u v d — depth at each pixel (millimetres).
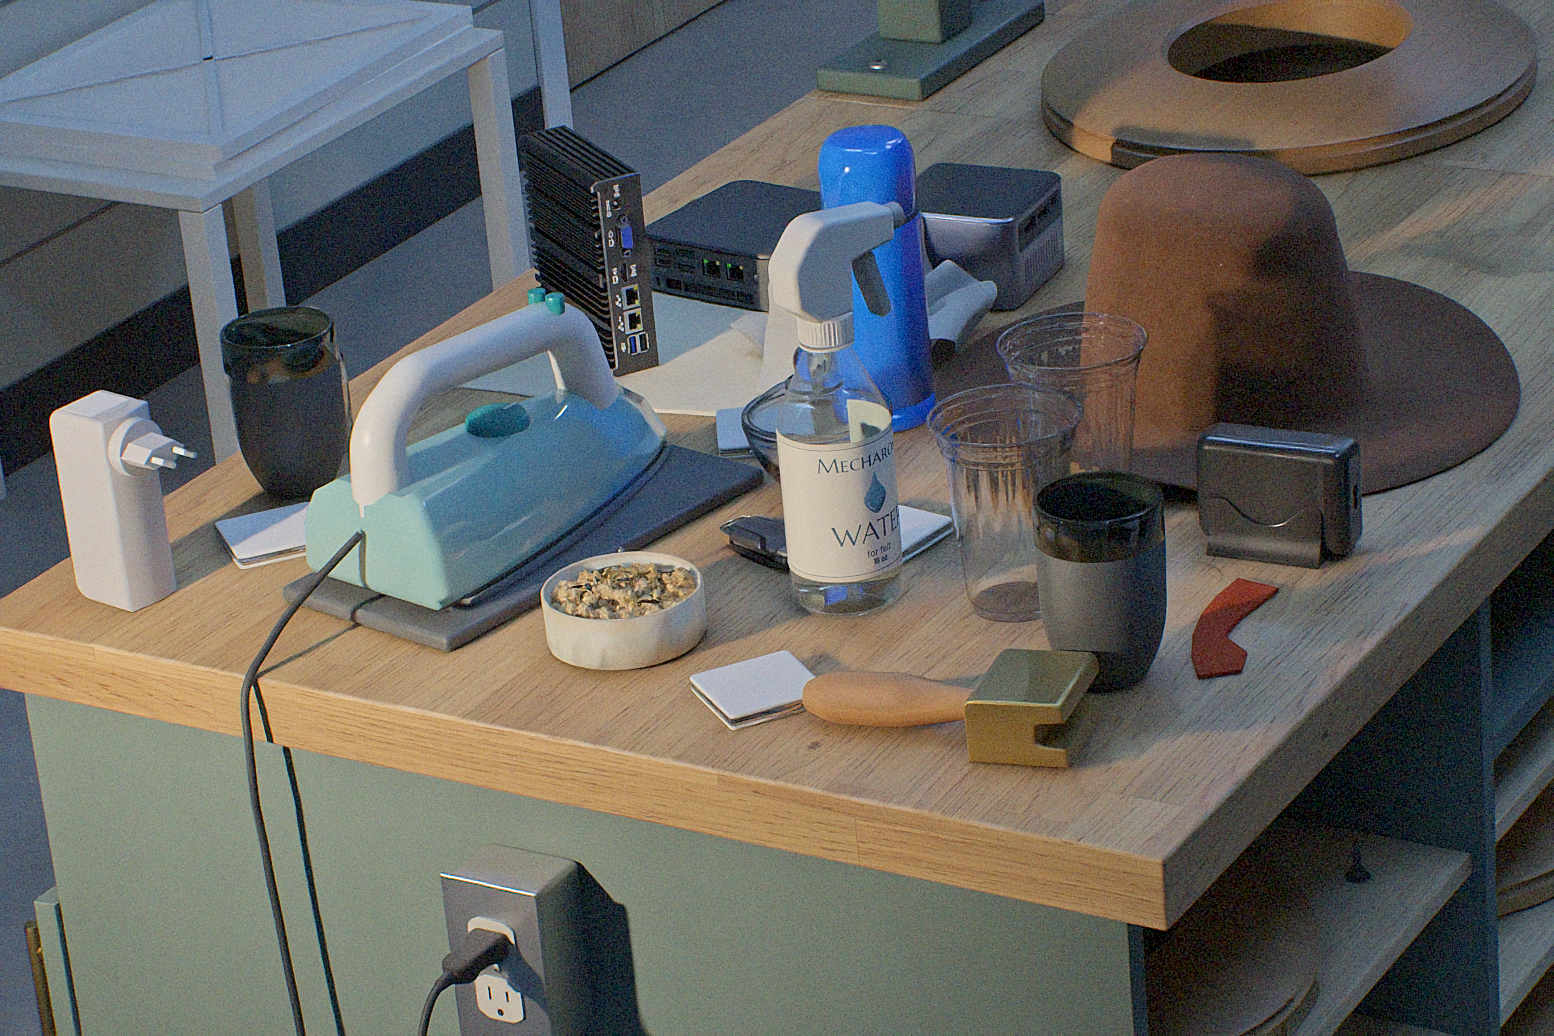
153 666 2725
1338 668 2567
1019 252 3118
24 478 5109
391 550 2704
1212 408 2867
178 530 2899
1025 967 2469
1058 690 2477
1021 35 3699
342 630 2734
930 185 3172
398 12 5103
